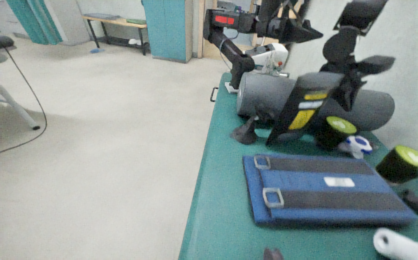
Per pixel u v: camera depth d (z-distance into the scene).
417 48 0.586
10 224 0.764
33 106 1.415
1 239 0.719
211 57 3.131
